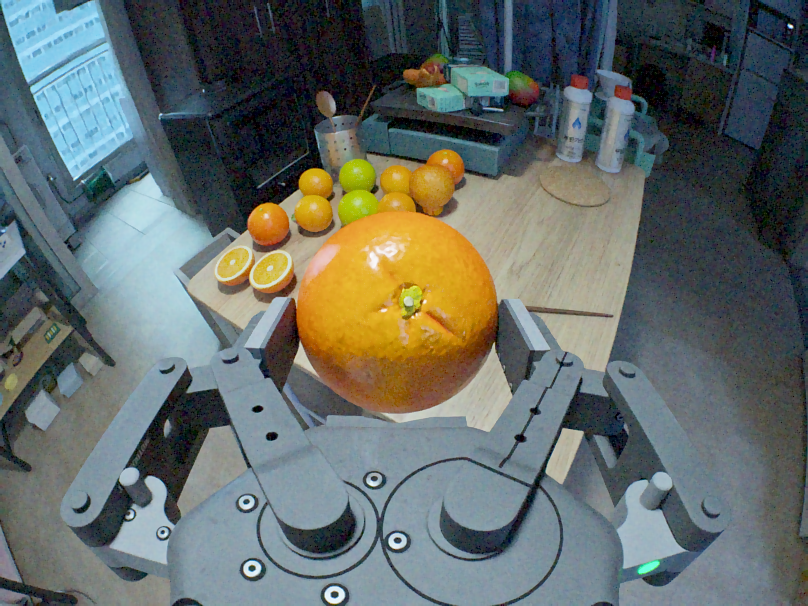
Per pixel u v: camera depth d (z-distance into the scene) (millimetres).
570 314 517
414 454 72
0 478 1053
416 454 72
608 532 53
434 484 66
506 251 612
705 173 2088
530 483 55
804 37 1294
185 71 1292
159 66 1352
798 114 1034
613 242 607
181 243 1992
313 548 51
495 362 482
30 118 1741
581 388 95
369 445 74
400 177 674
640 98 945
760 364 1114
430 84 733
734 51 2024
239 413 73
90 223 2455
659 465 64
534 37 1117
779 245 1557
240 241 705
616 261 577
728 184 1998
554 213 670
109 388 1376
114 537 53
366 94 2228
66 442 1202
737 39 1888
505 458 62
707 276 1455
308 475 57
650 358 1232
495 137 723
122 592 823
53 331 1211
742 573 654
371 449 73
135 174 2898
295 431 69
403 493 64
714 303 1350
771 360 1112
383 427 80
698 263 1515
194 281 646
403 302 111
